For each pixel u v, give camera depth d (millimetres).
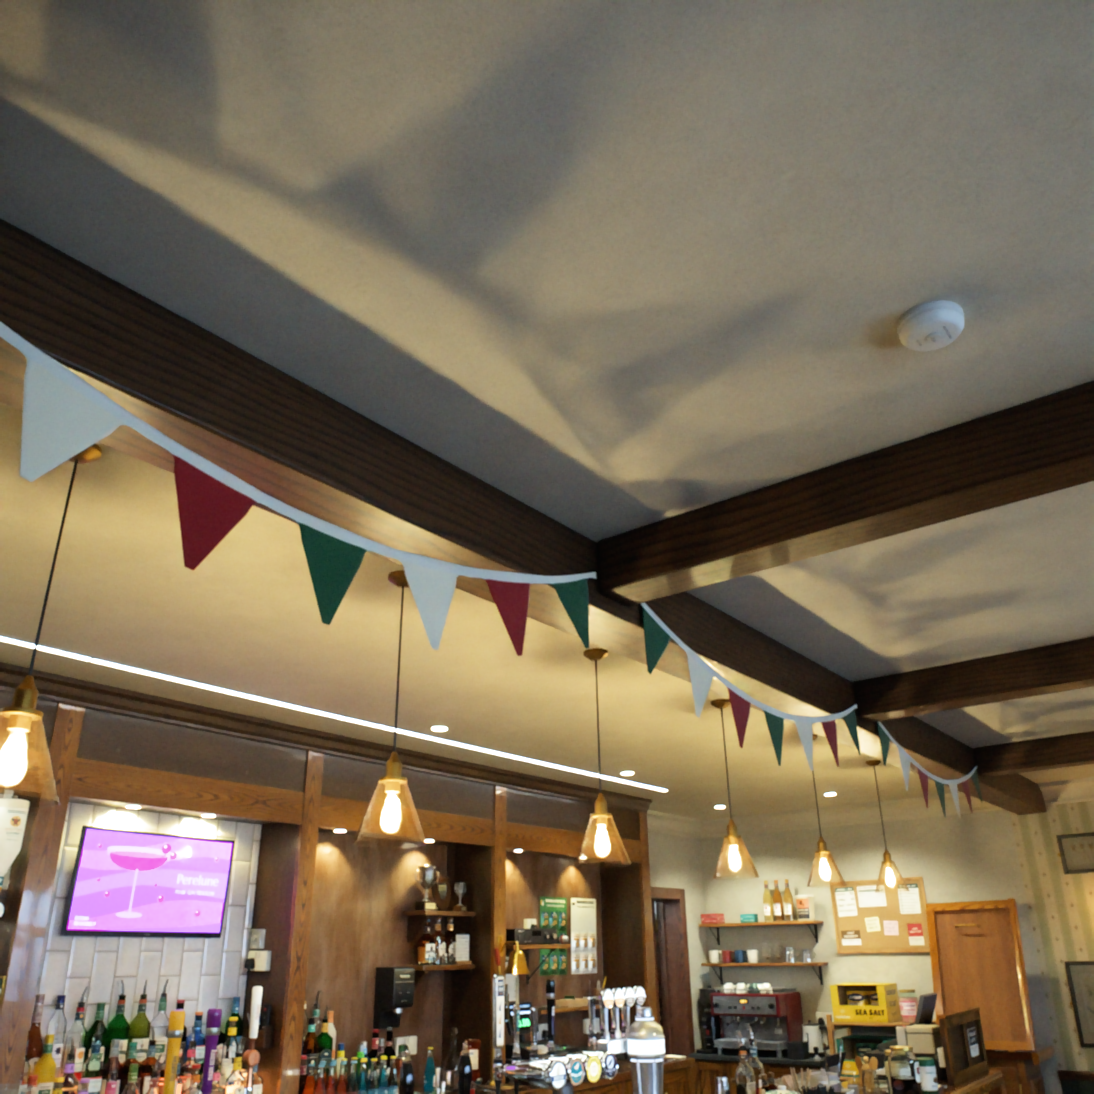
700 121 1170
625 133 1187
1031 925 6100
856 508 1945
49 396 1279
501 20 1036
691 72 1102
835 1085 3659
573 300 1498
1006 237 1366
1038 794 6168
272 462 1603
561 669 3483
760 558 2127
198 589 2676
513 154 1217
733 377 1706
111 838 3780
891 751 4102
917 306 1515
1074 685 3237
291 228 1338
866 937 6736
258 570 2546
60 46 1053
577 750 4921
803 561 2529
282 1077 3837
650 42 1064
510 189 1274
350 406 1783
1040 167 1239
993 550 2473
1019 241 1374
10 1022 3087
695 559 2167
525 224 1337
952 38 1058
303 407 1680
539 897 5927
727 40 1062
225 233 1344
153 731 3804
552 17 1034
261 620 2933
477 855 5321
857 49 1073
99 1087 3377
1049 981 5932
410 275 1437
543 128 1178
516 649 1982
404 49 1069
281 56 1074
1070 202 1299
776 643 3164
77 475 2025
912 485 1881
